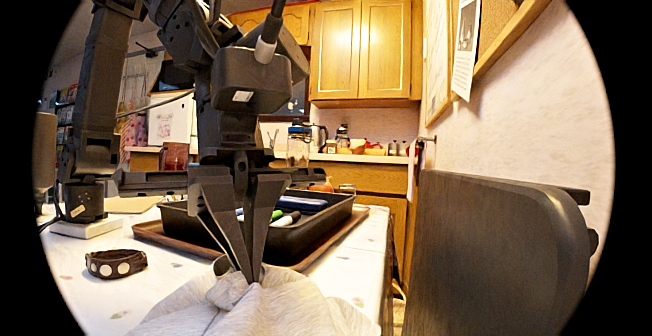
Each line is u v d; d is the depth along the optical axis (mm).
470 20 509
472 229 288
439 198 513
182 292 193
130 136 2689
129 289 218
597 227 168
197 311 170
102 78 332
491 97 447
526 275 156
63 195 3323
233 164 206
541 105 276
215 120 205
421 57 1700
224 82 138
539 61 276
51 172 405
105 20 315
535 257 149
